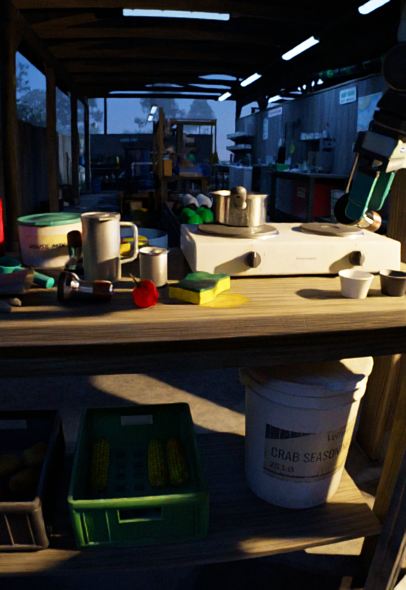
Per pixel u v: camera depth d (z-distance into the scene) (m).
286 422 0.934
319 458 0.956
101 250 0.809
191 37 5.682
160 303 0.725
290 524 0.961
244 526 0.957
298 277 0.897
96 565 0.834
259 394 0.962
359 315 0.708
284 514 0.993
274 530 0.944
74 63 7.745
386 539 0.629
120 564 0.841
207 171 14.067
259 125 9.896
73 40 6.633
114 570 0.835
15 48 4.087
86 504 0.828
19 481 0.987
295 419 0.923
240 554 0.878
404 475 0.591
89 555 0.858
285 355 0.767
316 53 9.363
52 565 0.823
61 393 1.896
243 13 4.542
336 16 4.700
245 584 0.996
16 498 0.991
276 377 0.905
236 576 1.021
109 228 0.805
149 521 0.875
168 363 0.734
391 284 0.770
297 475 0.971
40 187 8.773
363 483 1.357
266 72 8.397
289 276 0.904
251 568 1.045
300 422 0.922
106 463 1.103
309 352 0.774
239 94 10.876
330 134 6.262
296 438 0.937
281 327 0.690
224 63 10.573
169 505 0.861
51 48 6.494
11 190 4.412
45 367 0.700
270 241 0.872
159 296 0.761
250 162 10.629
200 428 1.679
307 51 9.345
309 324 0.697
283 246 0.872
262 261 0.868
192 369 0.745
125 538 0.880
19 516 0.821
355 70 5.116
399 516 0.613
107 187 15.260
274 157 8.939
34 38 4.991
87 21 5.387
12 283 0.650
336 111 6.002
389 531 0.623
